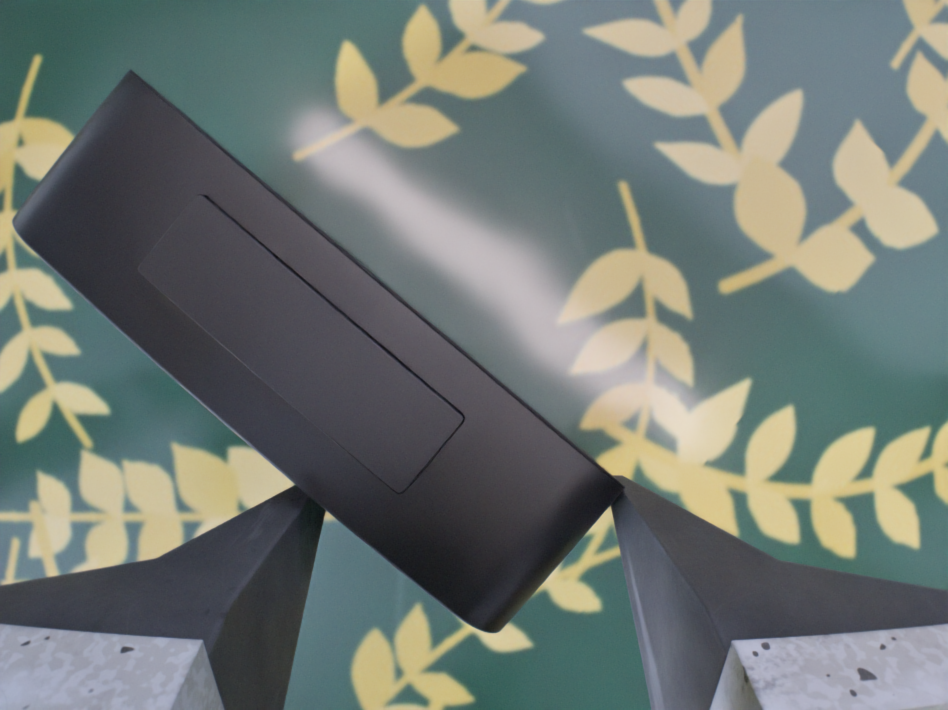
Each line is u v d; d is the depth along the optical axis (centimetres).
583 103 17.6
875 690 6.0
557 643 17.9
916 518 18.0
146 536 17.7
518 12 17.5
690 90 17.6
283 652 9.7
